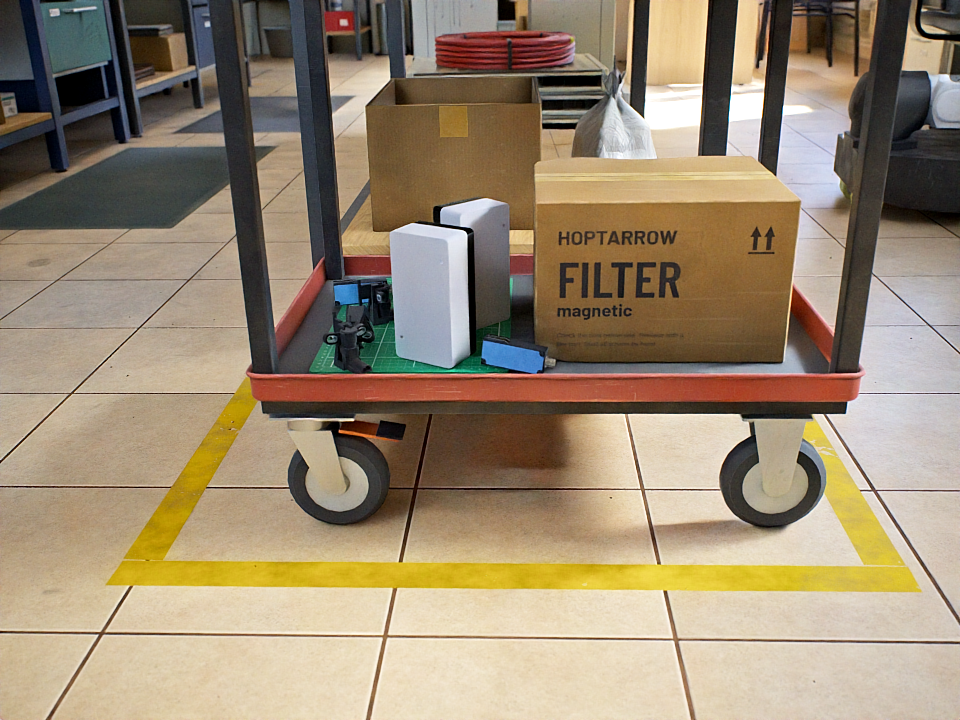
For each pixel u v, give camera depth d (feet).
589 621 3.314
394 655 3.171
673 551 3.693
